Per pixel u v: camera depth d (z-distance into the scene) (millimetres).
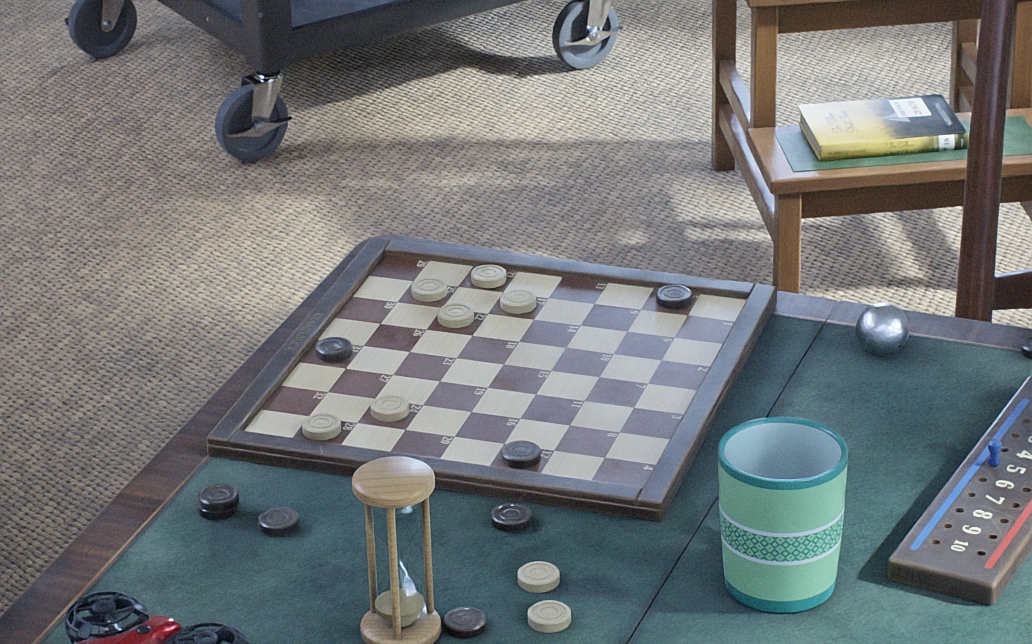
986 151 2774
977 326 2425
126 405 3845
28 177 4484
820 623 2043
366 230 4290
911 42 4866
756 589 2048
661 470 2199
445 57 4862
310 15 4510
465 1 4598
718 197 4358
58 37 4984
